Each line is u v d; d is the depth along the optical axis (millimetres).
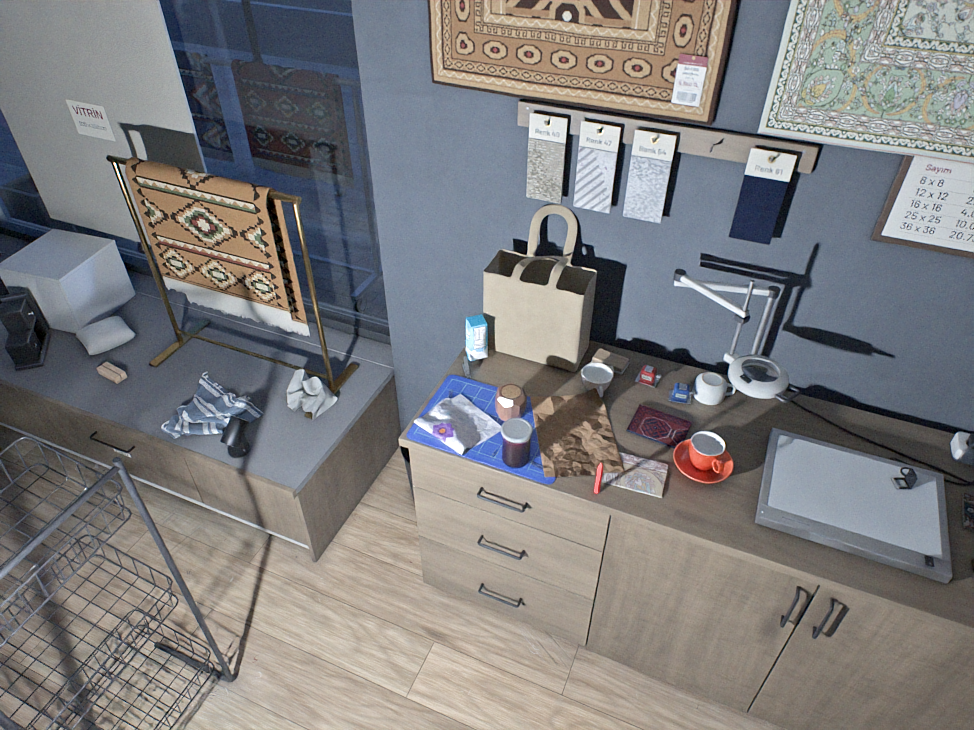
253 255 2436
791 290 1987
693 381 2175
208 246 2502
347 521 2862
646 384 2159
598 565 2026
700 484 1862
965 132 1570
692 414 2064
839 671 1877
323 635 2485
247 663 2407
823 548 1709
